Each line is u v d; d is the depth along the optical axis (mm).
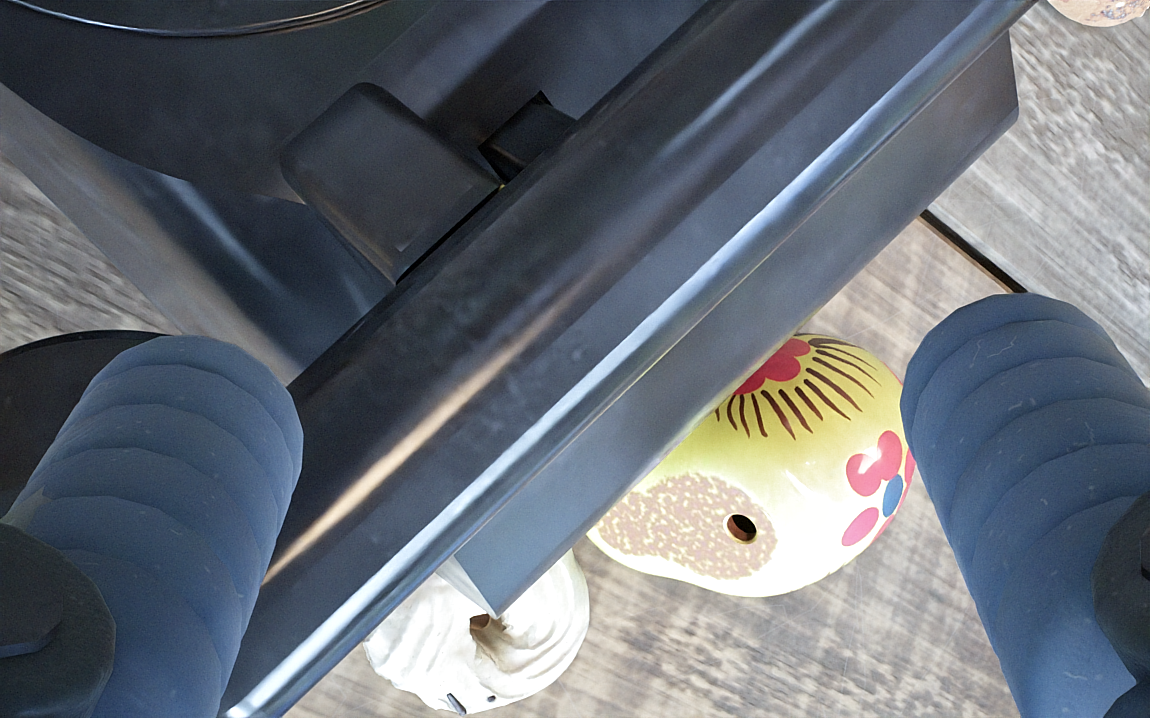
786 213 197
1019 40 397
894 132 203
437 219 199
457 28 220
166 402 114
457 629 366
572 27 225
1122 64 414
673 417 296
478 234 191
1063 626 92
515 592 298
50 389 198
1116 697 93
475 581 284
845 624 434
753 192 194
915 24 196
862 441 346
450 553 194
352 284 225
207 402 115
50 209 309
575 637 382
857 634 437
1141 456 100
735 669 422
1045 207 418
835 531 344
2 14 217
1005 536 101
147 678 92
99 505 101
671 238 191
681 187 190
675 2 231
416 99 219
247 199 216
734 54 192
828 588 427
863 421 348
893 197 300
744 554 350
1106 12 378
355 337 191
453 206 199
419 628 361
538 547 293
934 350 121
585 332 190
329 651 189
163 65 217
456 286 188
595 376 192
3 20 217
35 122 222
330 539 184
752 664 424
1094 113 415
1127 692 85
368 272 219
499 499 193
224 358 121
